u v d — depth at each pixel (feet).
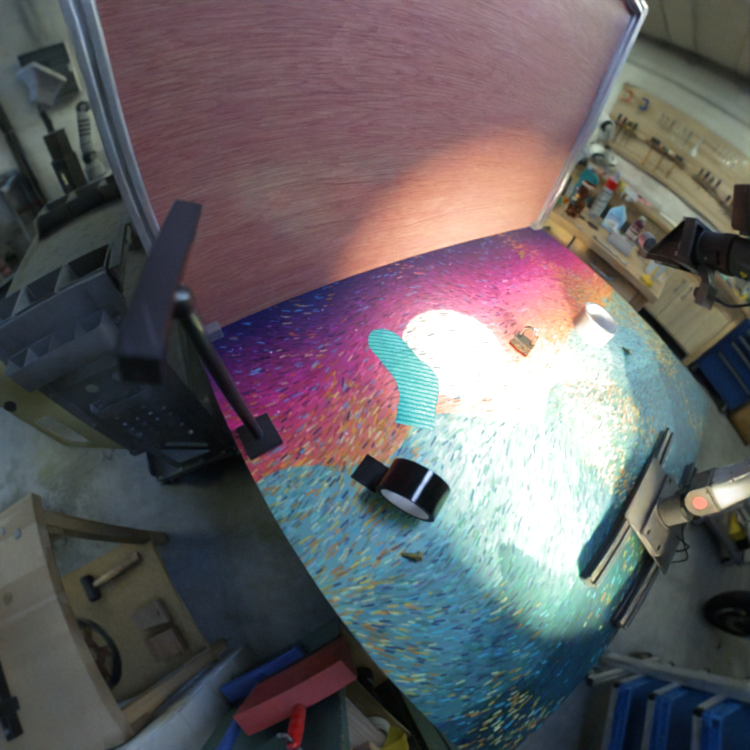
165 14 0.411
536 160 2.248
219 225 1.299
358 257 2.127
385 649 1.036
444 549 1.323
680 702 1.241
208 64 0.658
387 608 1.146
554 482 1.566
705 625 2.763
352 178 1.535
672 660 2.493
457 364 1.927
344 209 1.696
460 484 1.512
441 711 0.863
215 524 3.475
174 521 3.372
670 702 1.177
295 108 1.021
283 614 3.005
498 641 1.076
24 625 0.791
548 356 2.092
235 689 1.530
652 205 6.273
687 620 2.901
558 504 1.495
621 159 6.400
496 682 0.950
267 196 1.335
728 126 3.103
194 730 0.980
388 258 2.333
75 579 2.188
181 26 0.477
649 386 2.121
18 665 0.619
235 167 1.108
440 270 2.437
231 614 2.879
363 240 2.013
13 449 3.124
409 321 2.070
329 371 1.777
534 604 1.184
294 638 2.852
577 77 1.482
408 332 2.015
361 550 1.282
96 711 0.673
